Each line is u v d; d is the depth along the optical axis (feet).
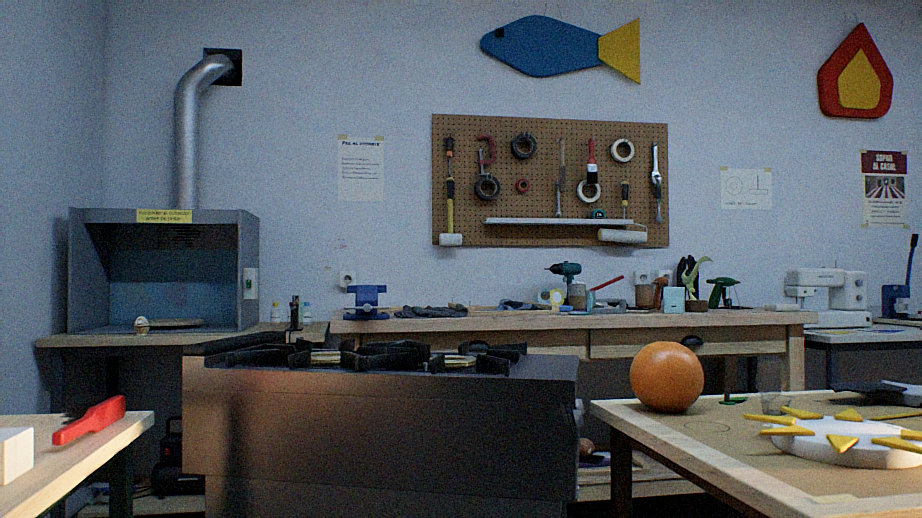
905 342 8.806
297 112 9.402
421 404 4.373
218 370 4.709
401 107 9.672
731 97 10.646
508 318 7.785
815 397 4.668
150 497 7.925
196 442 4.735
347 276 9.401
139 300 8.544
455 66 9.834
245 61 9.289
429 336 7.796
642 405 4.437
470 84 9.868
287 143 9.366
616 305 9.848
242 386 4.664
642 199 10.242
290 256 9.334
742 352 8.526
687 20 10.541
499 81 9.951
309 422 4.545
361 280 9.504
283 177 9.344
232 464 4.668
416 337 7.768
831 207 10.931
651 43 10.416
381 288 7.451
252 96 9.295
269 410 4.614
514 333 7.983
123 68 8.993
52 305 7.399
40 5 7.056
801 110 10.875
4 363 6.342
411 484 4.375
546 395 4.193
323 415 4.524
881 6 11.217
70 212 7.321
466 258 9.790
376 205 9.571
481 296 9.816
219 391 4.703
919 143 11.283
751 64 10.728
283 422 4.588
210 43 9.209
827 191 10.925
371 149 9.573
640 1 10.401
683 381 4.058
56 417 4.083
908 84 11.274
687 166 10.473
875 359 11.012
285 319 9.299
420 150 9.707
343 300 9.451
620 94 10.298
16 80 6.558
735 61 10.677
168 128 9.080
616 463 4.409
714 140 10.571
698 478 3.403
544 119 9.988
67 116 7.782
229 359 4.752
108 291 8.451
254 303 8.718
